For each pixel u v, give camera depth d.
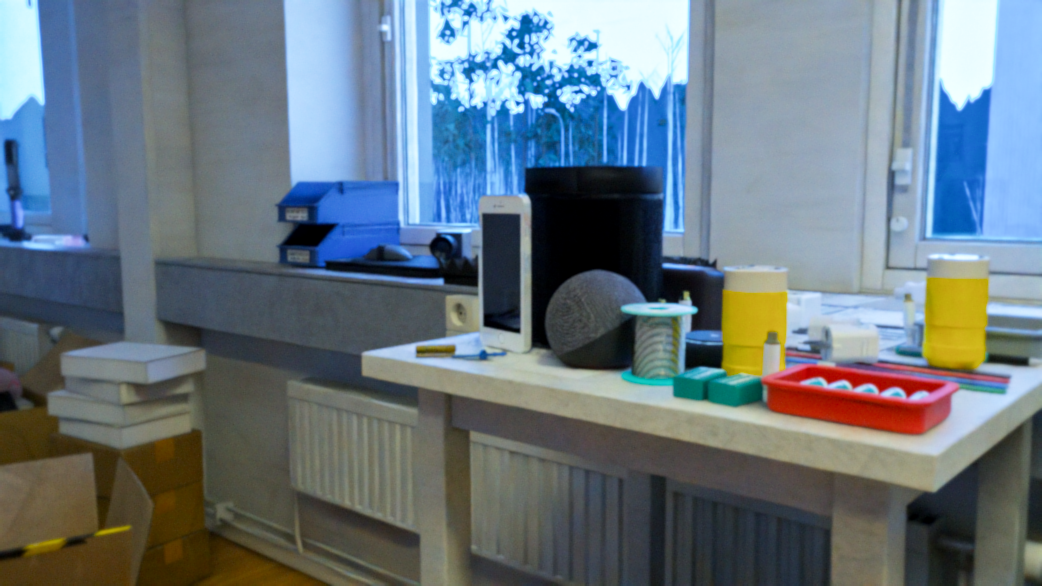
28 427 2.357
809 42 1.459
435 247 1.846
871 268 1.455
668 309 0.777
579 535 1.489
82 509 1.818
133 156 2.319
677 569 1.375
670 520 1.368
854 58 1.414
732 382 0.690
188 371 2.032
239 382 2.318
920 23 1.387
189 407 2.413
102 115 2.675
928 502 1.215
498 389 0.801
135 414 1.986
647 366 0.769
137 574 1.538
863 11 1.400
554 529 1.526
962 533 1.191
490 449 1.606
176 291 2.247
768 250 1.535
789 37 1.480
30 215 3.652
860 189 1.439
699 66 1.637
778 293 0.723
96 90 2.685
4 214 3.823
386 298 1.726
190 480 2.105
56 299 2.714
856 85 1.416
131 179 2.338
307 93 2.111
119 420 1.970
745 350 0.729
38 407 2.371
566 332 0.816
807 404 0.646
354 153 2.227
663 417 0.689
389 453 1.801
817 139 1.463
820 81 1.452
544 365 0.850
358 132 2.232
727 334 0.740
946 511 1.201
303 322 1.910
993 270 1.351
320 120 2.144
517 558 1.594
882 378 0.682
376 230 2.074
